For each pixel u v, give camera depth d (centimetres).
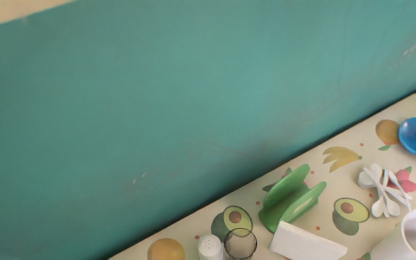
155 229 55.4
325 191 56.0
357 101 56.5
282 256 51.0
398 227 41.8
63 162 30.5
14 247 37.6
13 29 19.3
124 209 44.0
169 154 38.9
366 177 56.0
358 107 59.1
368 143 60.4
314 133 58.1
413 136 60.0
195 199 54.0
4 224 33.3
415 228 45.7
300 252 46.1
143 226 51.8
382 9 37.7
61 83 23.8
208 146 42.2
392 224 54.1
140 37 24.1
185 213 56.6
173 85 29.9
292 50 35.1
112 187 38.2
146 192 43.4
